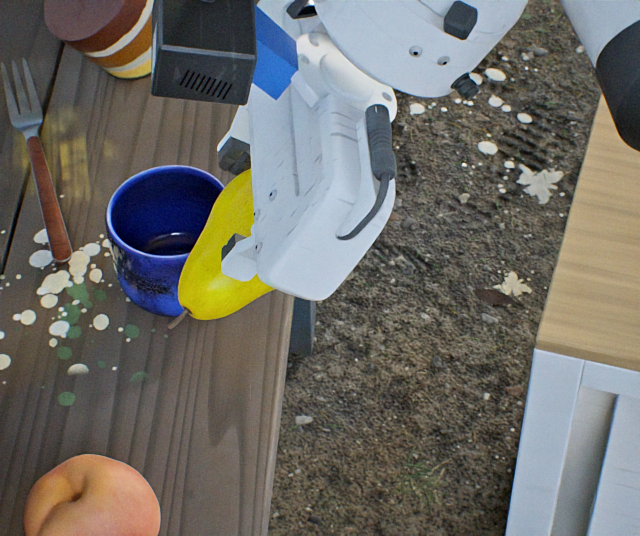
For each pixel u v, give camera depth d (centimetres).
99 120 123.3
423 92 75.0
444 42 72.5
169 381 107.5
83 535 92.2
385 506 183.8
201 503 101.4
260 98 83.2
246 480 102.5
